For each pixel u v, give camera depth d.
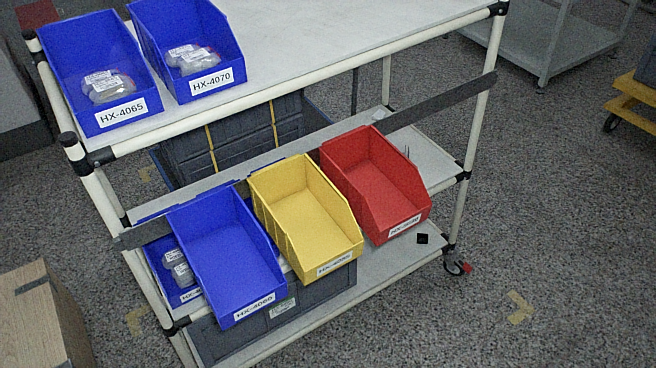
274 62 1.073
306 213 1.176
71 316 1.820
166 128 0.942
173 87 0.942
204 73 0.952
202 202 1.066
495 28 1.308
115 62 1.095
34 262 1.792
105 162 0.905
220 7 1.284
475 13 1.228
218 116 0.982
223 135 2.072
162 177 2.353
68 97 0.862
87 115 0.876
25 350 1.542
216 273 1.064
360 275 1.856
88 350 1.837
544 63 2.863
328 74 1.074
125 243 1.024
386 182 1.241
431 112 1.332
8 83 2.527
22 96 2.600
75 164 0.876
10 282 1.733
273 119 2.168
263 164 1.732
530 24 3.327
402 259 1.900
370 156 1.283
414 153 1.740
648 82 2.406
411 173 1.137
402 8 1.234
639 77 2.434
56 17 2.716
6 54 2.526
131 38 0.929
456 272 2.043
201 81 0.959
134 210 1.598
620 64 3.180
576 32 3.223
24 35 1.136
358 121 1.887
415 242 1.957
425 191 1.116
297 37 1.150
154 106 0.939
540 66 2.948
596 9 3.740
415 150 1.751
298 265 1.014
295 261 1.023
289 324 1.721
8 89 2.544
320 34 1.155
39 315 1.631
